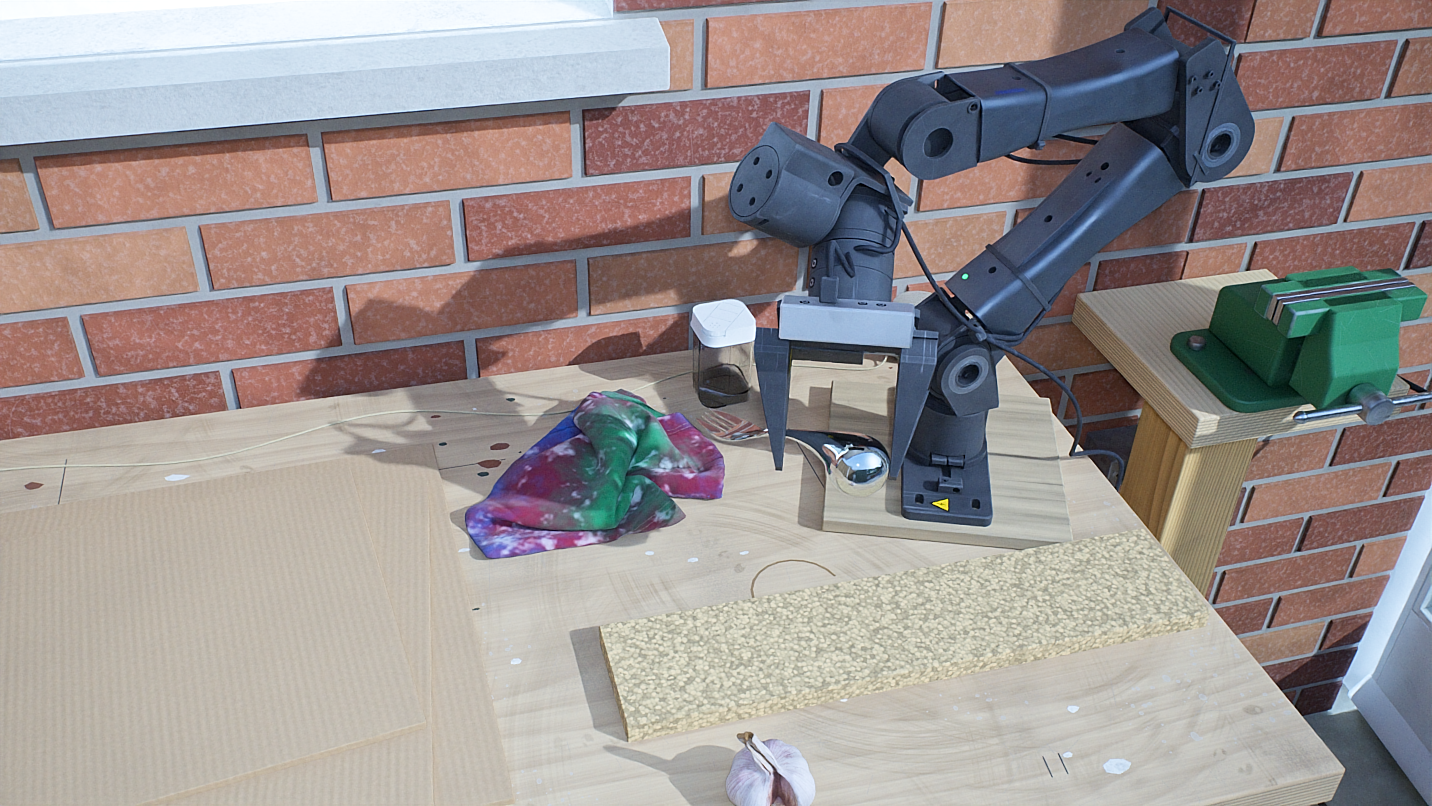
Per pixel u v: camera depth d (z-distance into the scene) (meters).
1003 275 1.053
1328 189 1.440
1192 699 0.954
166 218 1.112
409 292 1.209
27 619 0.963
